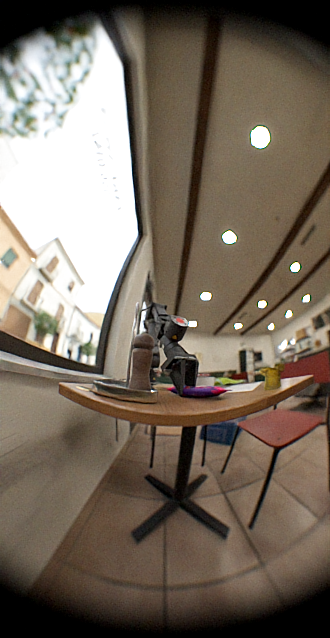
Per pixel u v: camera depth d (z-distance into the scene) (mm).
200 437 855
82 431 272
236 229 1498
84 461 185
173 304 3924
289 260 1597
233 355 5487
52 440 121
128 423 912
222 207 1195
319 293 1972
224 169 611
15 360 106
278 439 170
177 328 376
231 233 1595
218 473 287
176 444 769
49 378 210
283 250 1373
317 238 768
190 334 5963
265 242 1507
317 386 531
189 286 3110
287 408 856
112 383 335
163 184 970
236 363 5300
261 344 5685
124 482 220
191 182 850
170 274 2778
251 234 1481
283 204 696
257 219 1165
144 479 272
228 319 4343
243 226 1395
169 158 586
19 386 101
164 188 1033
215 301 3595
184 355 358
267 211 949
